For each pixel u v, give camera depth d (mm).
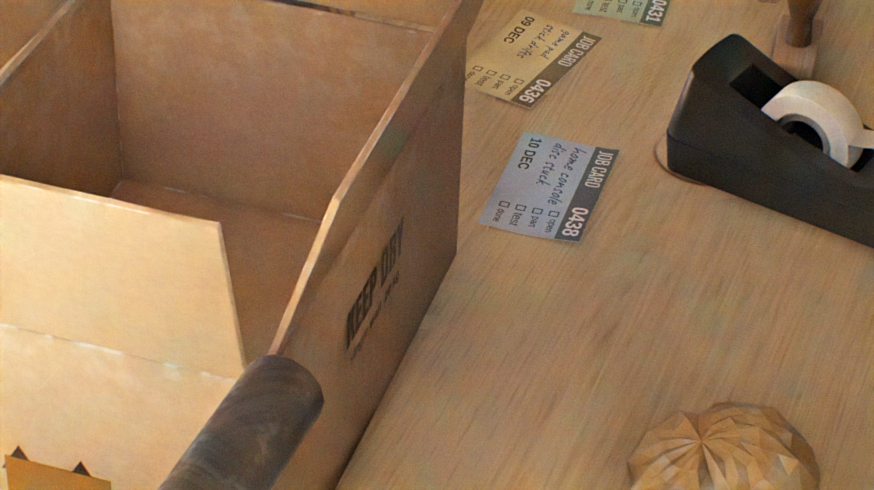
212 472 585
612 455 981
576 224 1118
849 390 1022
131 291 791
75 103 1056
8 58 979
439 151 1013
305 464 898
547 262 1096
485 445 984
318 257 775
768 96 1152
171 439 847
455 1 862
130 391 839
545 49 1259
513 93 1218
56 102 1033
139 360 827
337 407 929
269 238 1099
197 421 837
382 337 981
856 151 1119
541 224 1120
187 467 588
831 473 976
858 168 1139
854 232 1112
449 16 853
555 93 1223
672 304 1071
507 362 1032
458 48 989
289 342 837
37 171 1029
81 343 833
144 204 1119
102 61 1077
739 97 1127
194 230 748
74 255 784
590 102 1217
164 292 784
